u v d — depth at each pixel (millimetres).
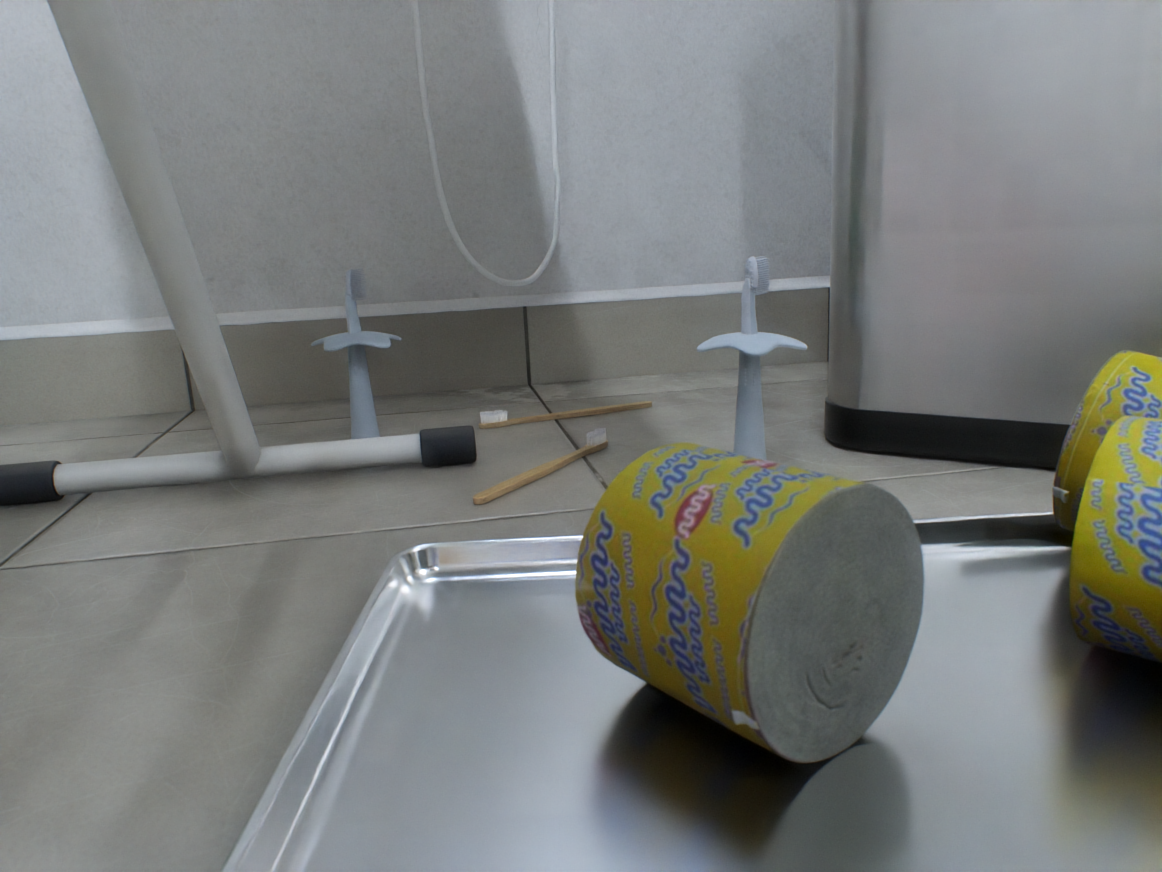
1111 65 582
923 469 676
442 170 1057
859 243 695
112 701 389
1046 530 509
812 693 309
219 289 1042
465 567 508
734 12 1077
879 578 322
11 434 970
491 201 1075
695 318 1142
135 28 968
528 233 1091
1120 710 343
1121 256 602
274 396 1070
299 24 996
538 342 1113
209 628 458
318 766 322
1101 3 577
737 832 286
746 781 311
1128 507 344
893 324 693
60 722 374
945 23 628
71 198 993
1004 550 505
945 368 679
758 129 1113
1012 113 618
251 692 391
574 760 328
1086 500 355
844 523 303
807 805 297
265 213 1032
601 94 1070
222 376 633
